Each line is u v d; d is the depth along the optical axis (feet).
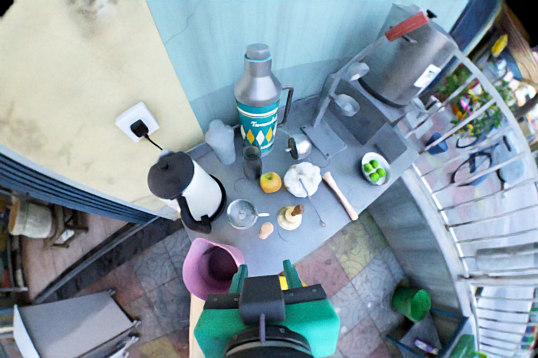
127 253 3.694
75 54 0.384
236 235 1.583
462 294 1.884
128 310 3.213
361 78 1.473
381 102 1.451
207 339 0.284
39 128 0.489
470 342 1.146
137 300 3.328
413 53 0.798
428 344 2.060
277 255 1.531
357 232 3.983
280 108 1.838
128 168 1.417
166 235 3.891
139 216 3.466
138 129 0.999
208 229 1.264
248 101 1.049
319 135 1.922
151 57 0.727
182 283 3.549
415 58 0.823
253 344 0.235
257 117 1.202
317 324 0.282
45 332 0.893
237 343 0.249
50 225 2.607
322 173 1.797
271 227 0.968
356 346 3.038
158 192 0.948
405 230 3.139
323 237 1.585
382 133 2.036
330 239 3.931
